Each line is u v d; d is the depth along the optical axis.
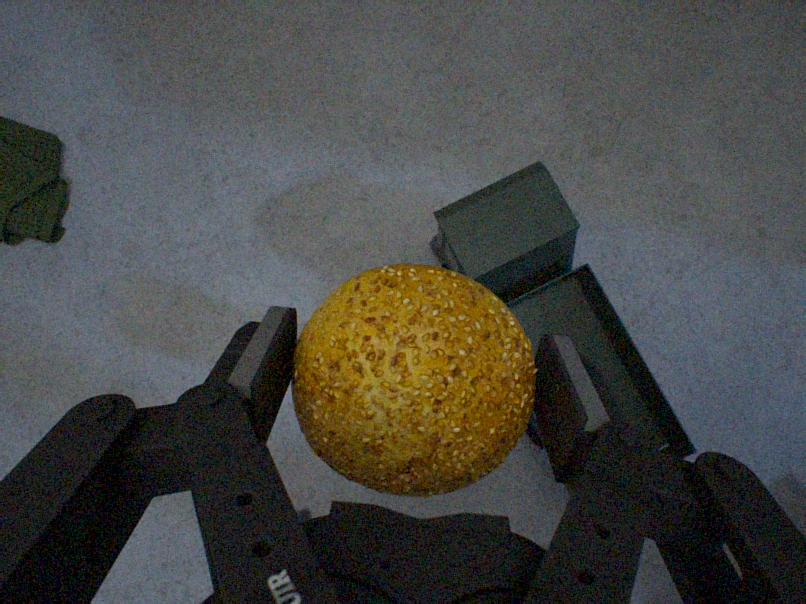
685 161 0.480
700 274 0.461
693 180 0.477
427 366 0.112
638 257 0.466
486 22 0.511
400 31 0.513
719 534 0.094
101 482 0.090
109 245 0.483
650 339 0.453
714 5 0.507
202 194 0.489
